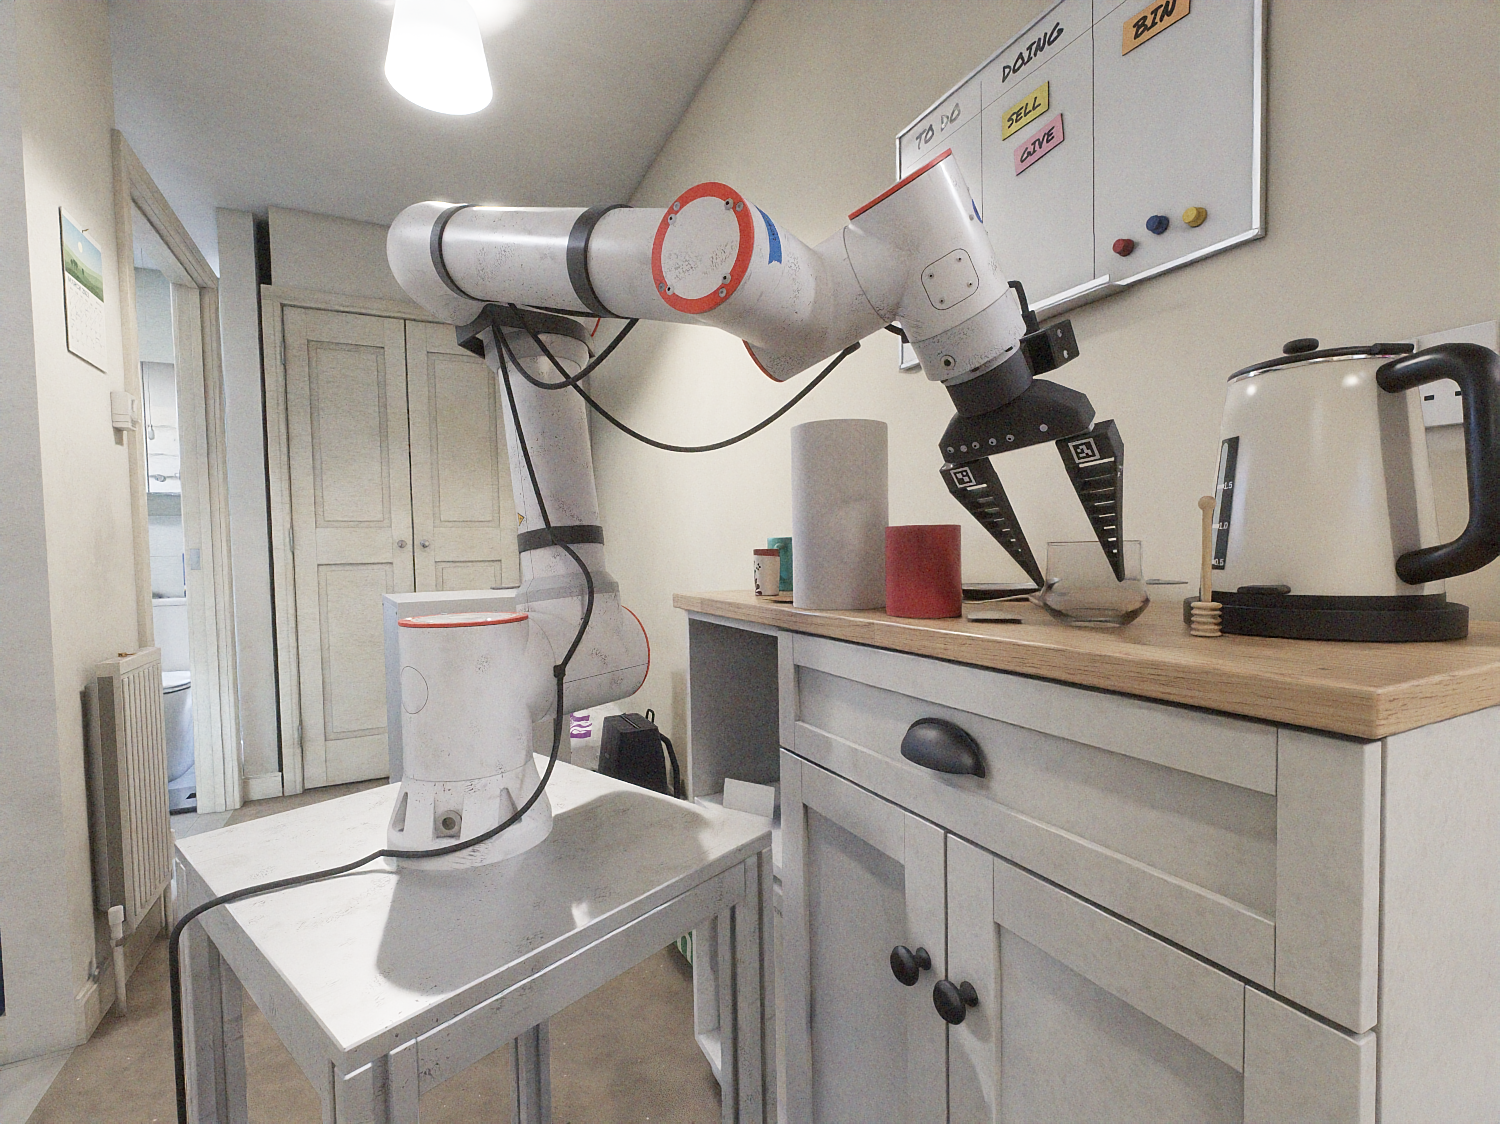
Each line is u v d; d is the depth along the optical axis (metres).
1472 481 0.450
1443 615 0.488
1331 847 0.363
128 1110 1.223
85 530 1.518
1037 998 0.550
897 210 0.463
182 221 2.886
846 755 0.765
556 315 0.746
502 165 2.519
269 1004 0.478
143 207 2.008
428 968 0.452
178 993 0.525
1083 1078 0.514
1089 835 0.502
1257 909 0.404
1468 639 0.498
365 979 0.442
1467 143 0.618
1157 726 0.446
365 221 2.918
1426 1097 0.387
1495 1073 0.429
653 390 2.600
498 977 0.449
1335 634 0.499
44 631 1.352
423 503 3.048
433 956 0.466
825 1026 0.840
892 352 1.343
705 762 1.252
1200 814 0.431
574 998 0.497
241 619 2.848
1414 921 0.374
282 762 3.018
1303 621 0.510
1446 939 0.393
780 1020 1.075
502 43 1.917
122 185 1.756
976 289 0.481
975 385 0.520
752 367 1.872
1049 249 1.005
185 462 2.594
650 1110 1.200
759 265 0.428
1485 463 0.443
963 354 0.501
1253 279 0.775
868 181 1.391
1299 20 0.728
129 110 2.169
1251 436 0.555
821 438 0.833
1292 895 0.380
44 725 1.355
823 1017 0.844
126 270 1.764
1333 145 0.705
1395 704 0.350
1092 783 0.499
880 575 0.850
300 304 2.814
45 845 1.361
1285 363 0.540
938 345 0.505
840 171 1.476
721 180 2.004
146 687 1.628
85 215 1.580
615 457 3.089
